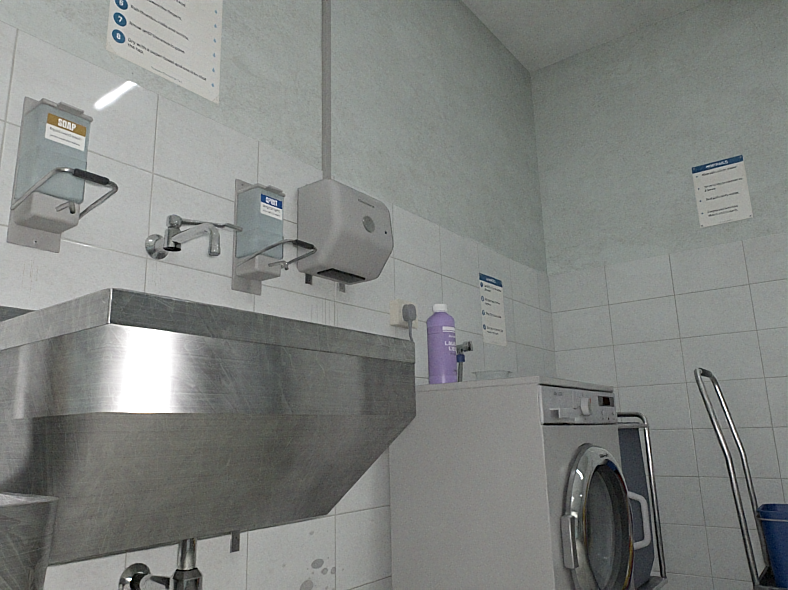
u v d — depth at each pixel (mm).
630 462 2262
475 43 2881
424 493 1676
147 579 1131
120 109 1312
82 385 759
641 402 2759
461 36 2769
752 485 2380
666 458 2657
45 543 566
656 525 2370
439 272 2275
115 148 1288
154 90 1396
